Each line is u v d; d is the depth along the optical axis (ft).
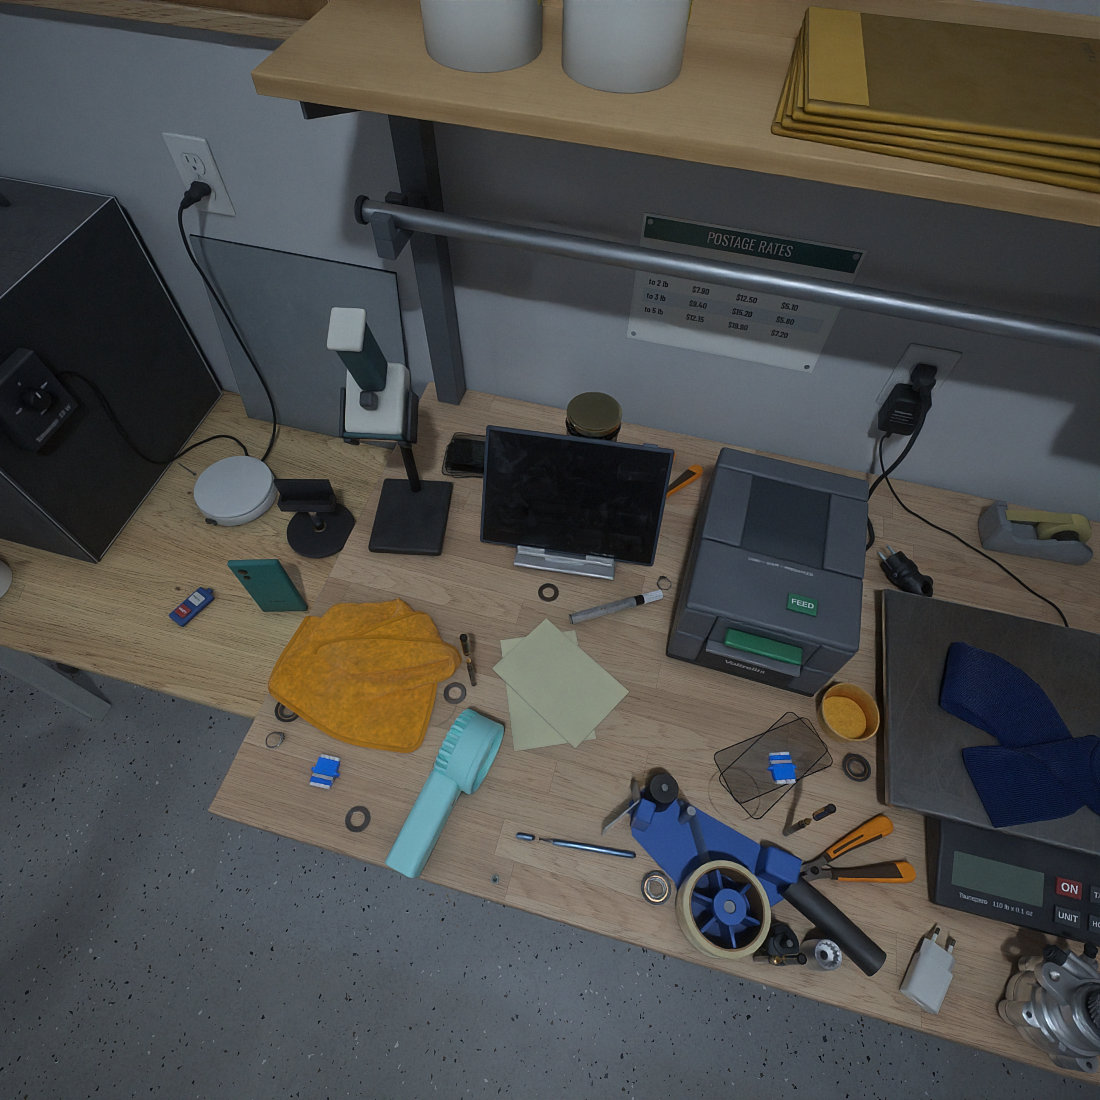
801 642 2.530
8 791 5.480
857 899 2.495
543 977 4.854
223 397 4.491
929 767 2.609
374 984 4.814
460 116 1.789
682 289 3.038
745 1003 4.787
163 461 4.102
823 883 2.522
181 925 4.990
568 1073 4.558
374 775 2.709
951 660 2.802
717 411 3.595
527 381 3.786
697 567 2.644
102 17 2.709
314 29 1.990
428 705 2.858
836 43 1.747
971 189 1.610
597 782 2.708
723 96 1.803
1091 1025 2.031
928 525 3.418
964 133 1.566
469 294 3.387
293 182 3.116
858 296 2.353
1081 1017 2.048
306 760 2.736
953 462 3.454
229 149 3.060
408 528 3.286
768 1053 4.633
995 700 2.736
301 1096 4.467
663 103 1.776
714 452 3.656
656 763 2.753
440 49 1.842
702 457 3.636
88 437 3.522
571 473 2.990
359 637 2.940
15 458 3.145
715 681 2.948
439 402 3.824
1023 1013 2.181
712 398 3.529
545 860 2.550
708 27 2.041
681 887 2.433
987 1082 4.562
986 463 3.402
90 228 3.248
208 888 5.126
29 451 3.208
